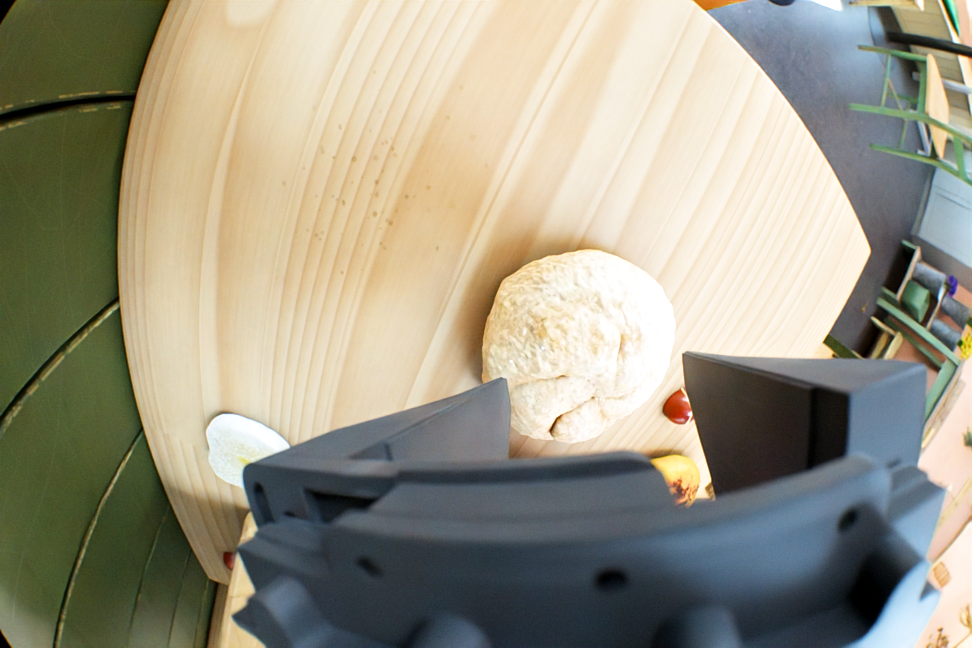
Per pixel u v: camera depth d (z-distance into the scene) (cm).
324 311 16.5
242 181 12.6
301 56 10.5
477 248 16.3
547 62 12.4
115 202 10.8
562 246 16.9
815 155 15.8
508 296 15.2
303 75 10.9
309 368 17.9
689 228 17.4
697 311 20.3
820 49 70.9
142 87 8.4
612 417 16.7
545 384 15.1
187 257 13.5
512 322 14.7
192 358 16.2
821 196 17.5
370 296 16.6
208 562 29.5
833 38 66.9
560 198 15.7
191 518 24.2
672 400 23.5
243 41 9.3
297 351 17.3
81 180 7.5
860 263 21.6
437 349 18.6
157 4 6.0
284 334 16.7
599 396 15.6
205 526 25.0
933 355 117.2
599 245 17.1
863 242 20.4
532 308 14.3
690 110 14.0
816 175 16.6
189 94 9.7
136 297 13.6
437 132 13.4
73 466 9.1
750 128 14.7
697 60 12.6
